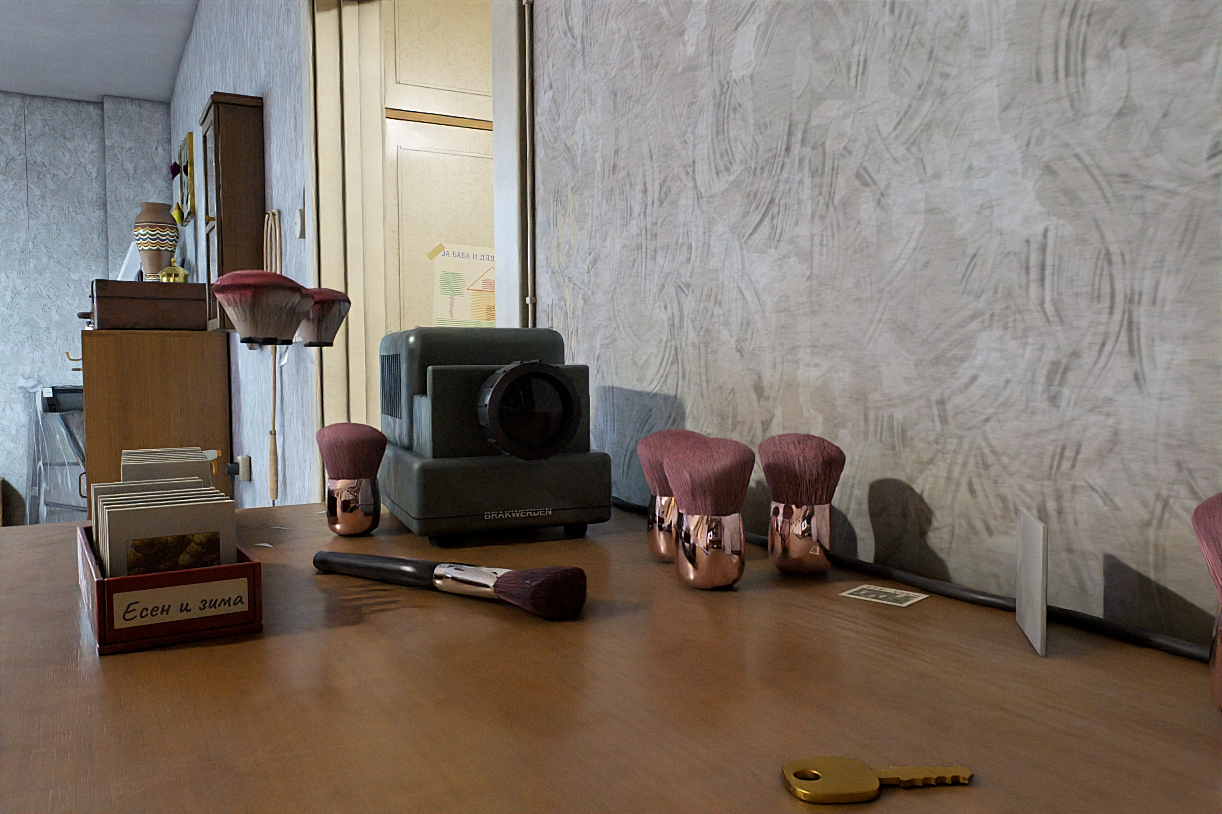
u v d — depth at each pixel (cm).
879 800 24.1
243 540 60.5
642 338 75.5
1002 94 45.3
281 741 28.2
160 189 464.8
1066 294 42.7
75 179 460.8
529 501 58.8
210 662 35.7
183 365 288.7
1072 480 42.7
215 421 293.7
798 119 58.3
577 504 60.1
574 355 86.1
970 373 47.4
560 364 65.9
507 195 95.5
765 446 49.4
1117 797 24.2
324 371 178.7
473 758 26.9
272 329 56.6
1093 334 41.6
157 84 434.6
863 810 23.6
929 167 49.3
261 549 57.5
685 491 45.7
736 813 23.5
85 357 275.8
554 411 55.4
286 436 214.9
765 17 60.8
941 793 24.5
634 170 75.8
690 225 69.1
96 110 463.9
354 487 60.9
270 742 28.1
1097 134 41.2
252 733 28.8
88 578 40.6
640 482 76.4
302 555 55.6
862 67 53.4
